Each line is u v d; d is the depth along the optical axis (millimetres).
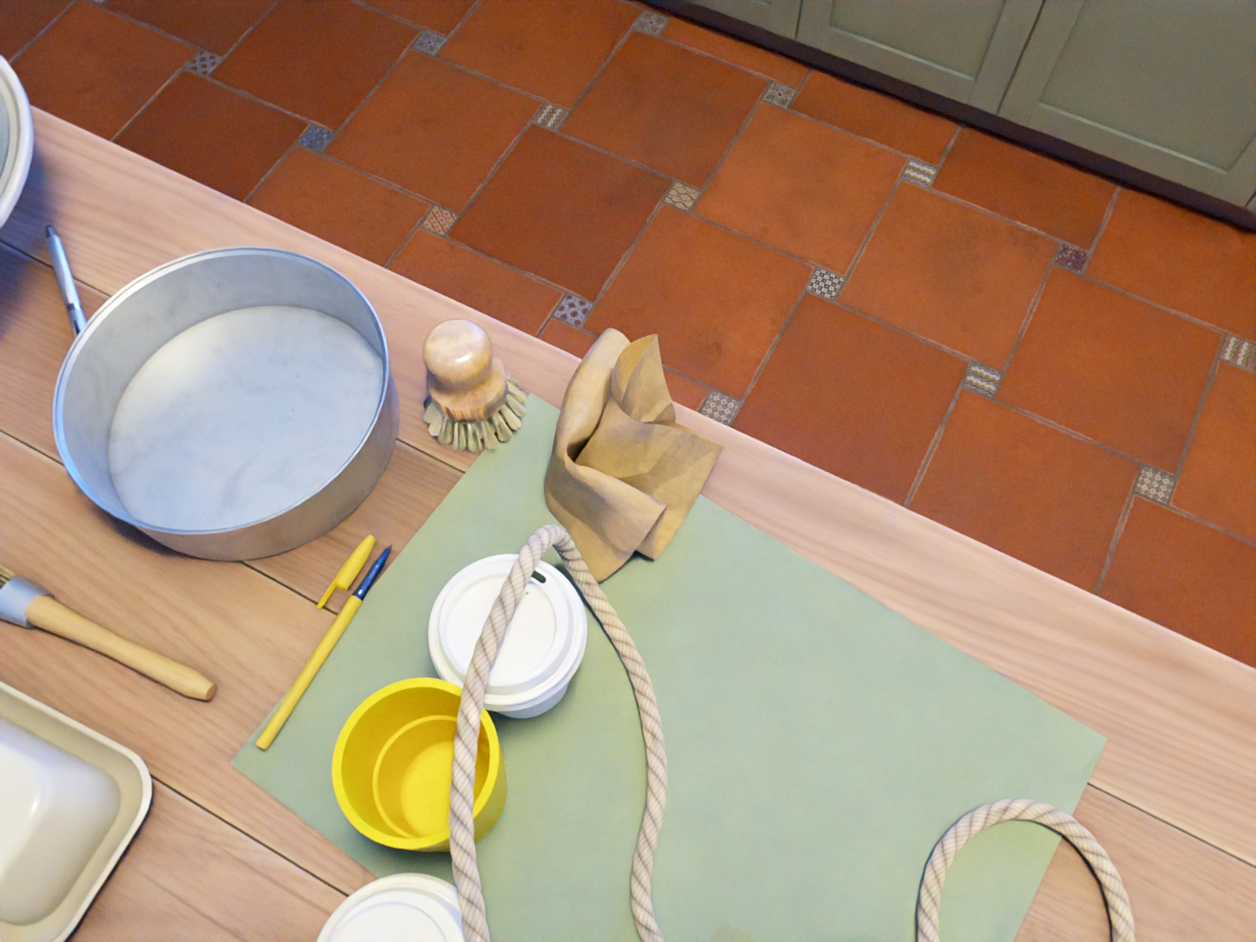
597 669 631
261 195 1949
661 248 1896
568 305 1843
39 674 631
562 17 2146
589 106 2042
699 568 658
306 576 657
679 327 1824
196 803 605
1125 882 580
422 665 632
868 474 1702
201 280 705
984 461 1712
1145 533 1658
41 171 797
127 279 754
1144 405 1757
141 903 576
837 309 1839
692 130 2016
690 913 573
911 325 1825
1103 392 1767
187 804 598
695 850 587
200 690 613
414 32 2128
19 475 687
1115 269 1876
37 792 539
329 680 628
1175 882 580
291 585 655
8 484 685
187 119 2029
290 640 640
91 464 658
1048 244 1900
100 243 768
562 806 597
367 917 483
